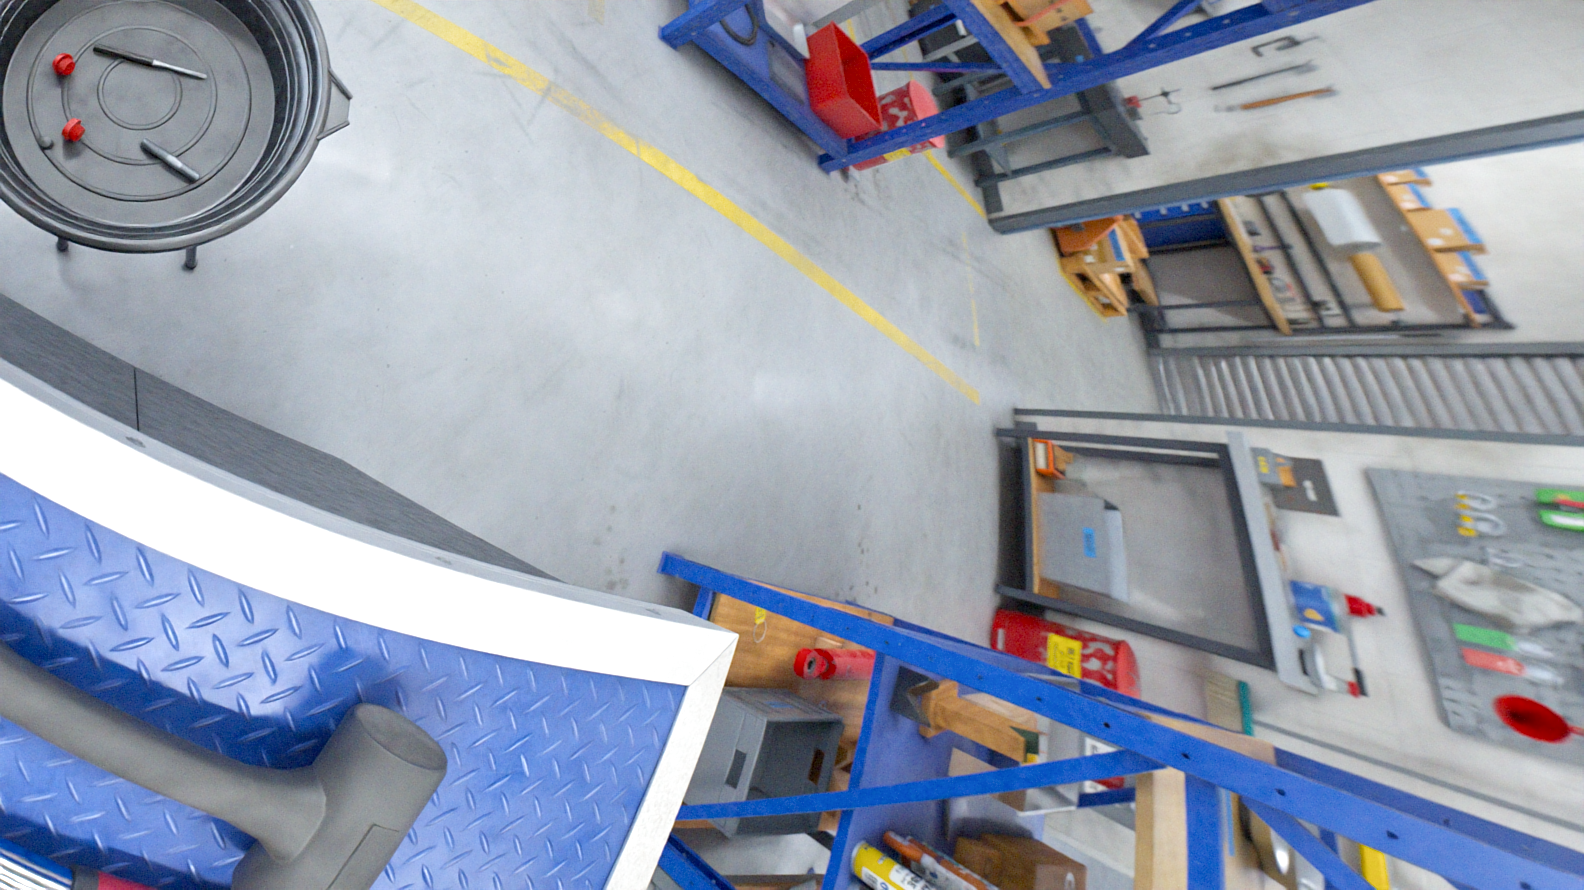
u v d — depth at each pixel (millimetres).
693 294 1248
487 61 1444
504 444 1074
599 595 262
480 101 1394
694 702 196
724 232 1334
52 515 239
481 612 228
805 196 1432
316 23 622
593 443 1080
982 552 898
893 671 403
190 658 215
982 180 1624
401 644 222
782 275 1300
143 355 1096
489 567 273
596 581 943
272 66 705
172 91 691
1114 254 1275
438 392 1112
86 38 706
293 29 655
